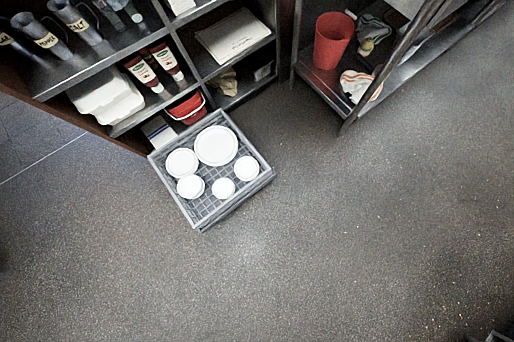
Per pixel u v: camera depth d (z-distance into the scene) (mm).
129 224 1047
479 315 923
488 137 1186
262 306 936
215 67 871
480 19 1168
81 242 1021
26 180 1118
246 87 1151
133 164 1144
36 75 554
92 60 569
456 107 1246
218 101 1125
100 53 576
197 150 961
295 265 987
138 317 925
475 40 1404
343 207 1069
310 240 1020
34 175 1126
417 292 951
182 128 1076
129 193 1095
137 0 639
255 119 1226
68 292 956
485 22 1454
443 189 1095
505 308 930
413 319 919
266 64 1074
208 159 952
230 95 1113
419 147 1168
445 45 1083
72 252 1008
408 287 957
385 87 1005
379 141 1180
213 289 957
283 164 1141
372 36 1045
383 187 1100
